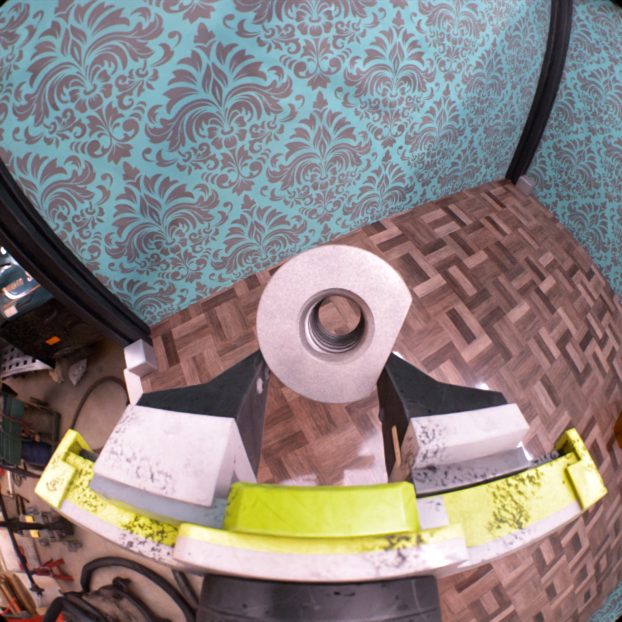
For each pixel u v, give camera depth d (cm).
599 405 28.2
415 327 38.6
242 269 42.5
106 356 134.2
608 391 28.8
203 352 38.8
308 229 42.4
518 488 5.3
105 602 42.3
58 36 5.7
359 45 20.3
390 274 10.2
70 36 6.6
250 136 25.7
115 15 7.8
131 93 15.4
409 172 41.6
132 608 50.3
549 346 35.0
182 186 26.6
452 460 6.5
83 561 69.8
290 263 10.6
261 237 39.1
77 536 78.6
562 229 47.5
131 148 19.8
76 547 71.1
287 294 10.7
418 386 8.9
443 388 8.6
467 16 17.1
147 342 38.0
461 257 44.1
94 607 33.2
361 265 10.3
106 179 20.6
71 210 20.3
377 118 30.2
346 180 37.5
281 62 19.7
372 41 20.1
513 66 26.0
